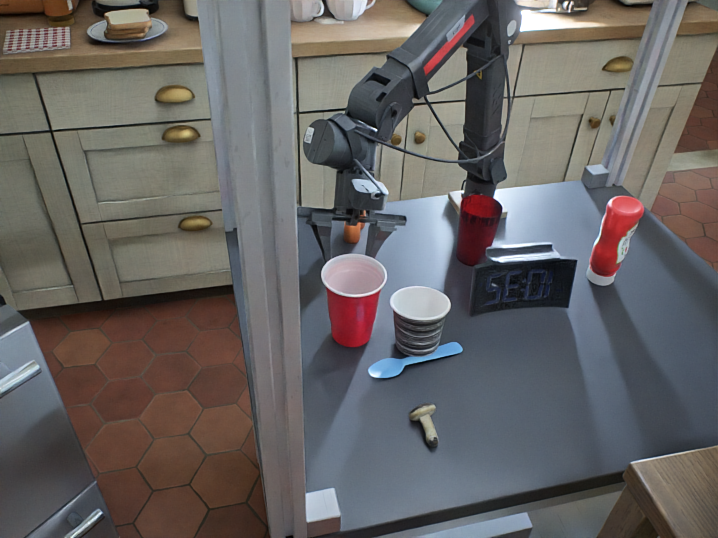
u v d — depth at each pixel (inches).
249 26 13.54
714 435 32.67
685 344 37.84
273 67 13.88
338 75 65.98
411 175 76.11
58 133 63.47
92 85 61.18
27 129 62.54
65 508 40.38
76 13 67.58
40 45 59.02
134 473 63.77
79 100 61.83
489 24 37.07
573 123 76.78
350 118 35.86
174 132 65.41
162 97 62.65
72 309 81.33
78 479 40.22
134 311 82.46
